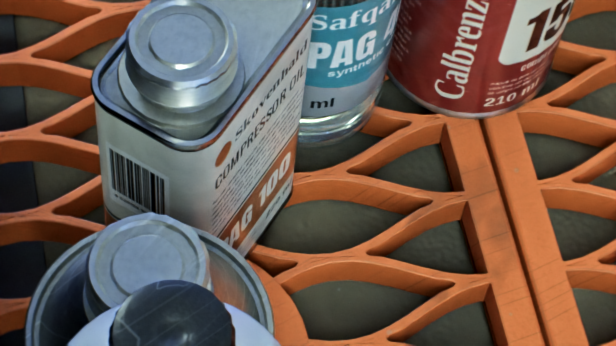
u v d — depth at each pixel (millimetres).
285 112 451
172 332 244
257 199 474
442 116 534
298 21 419
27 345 391
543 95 542
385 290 526
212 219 439
